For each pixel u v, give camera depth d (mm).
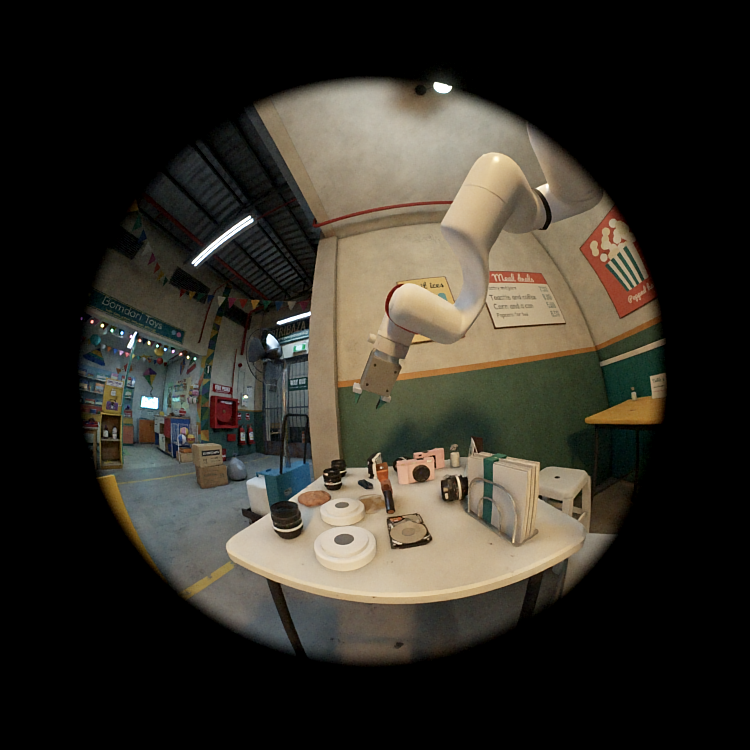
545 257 1054
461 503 295
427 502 336
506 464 199
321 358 1194
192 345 2526
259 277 3801
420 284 1225
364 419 1101
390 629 239
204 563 382
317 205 1139
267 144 700
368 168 844
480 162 107
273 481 942
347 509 301
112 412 864
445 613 272
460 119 371
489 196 126
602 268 522
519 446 842
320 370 1175
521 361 956
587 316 818
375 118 442
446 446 959
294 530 218
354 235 1539
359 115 416
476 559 131
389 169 855
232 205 1838
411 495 388
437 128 477
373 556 176
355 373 1183
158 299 1661
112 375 1604
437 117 394
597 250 502
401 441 1024
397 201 1168
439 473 513
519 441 850
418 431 1017
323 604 361
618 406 406
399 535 222
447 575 119
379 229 1494
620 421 286
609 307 569
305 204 1574
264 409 4040
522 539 125
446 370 1063
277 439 5870
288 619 121
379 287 1304
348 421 1118
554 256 988
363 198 1129
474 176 122
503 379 965
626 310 421
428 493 383
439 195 1069
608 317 600
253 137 807
